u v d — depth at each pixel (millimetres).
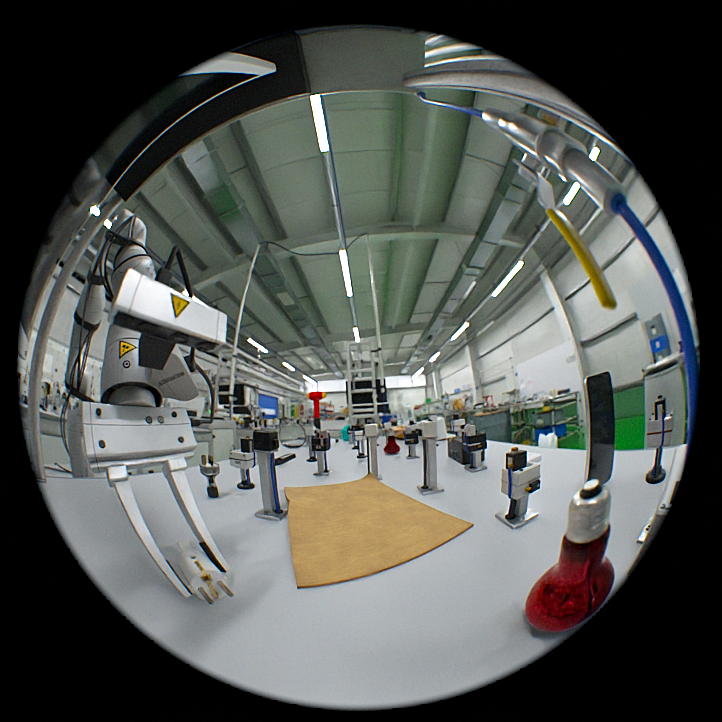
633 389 1150
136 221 152
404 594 84
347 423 2442
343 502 296
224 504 234
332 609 70
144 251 155
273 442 262
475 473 357
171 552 74
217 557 82
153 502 145
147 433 94
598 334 2201
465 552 122
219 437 1719
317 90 80
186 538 110
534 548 80
